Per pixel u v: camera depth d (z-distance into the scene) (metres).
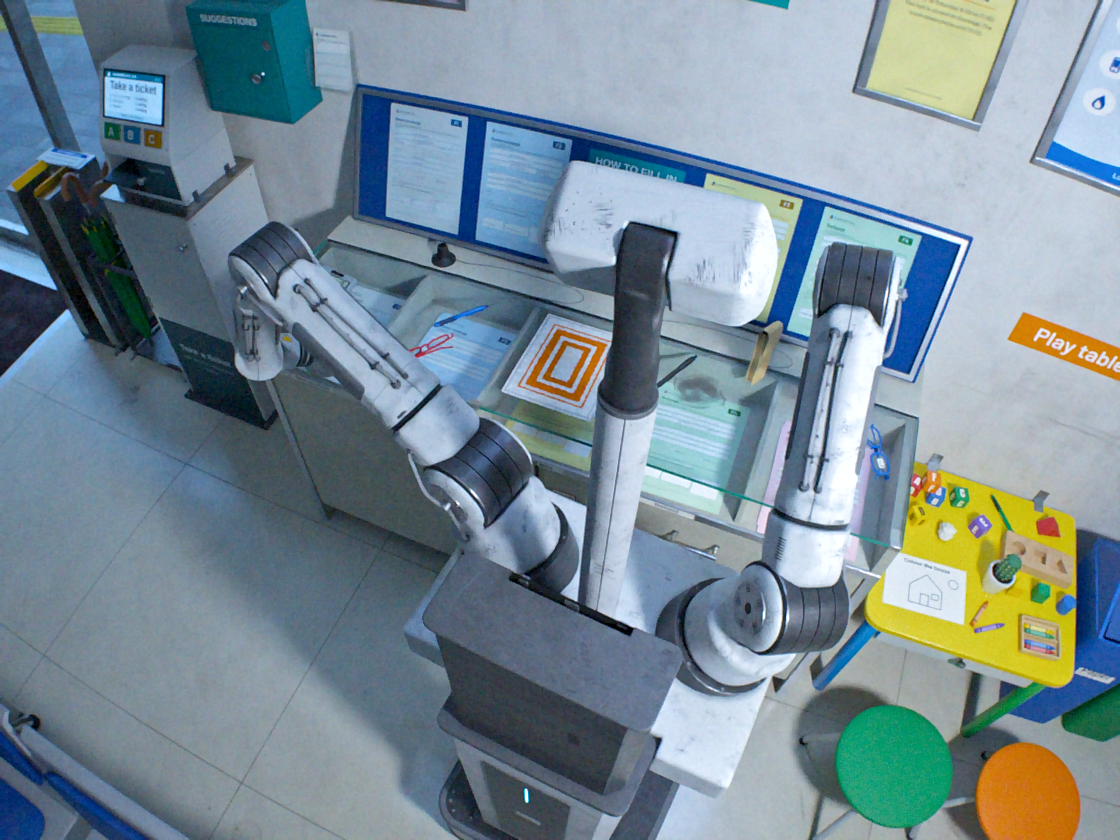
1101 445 1.660
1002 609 1.678
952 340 1.647
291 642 2.121
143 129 1.809
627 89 1.523
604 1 1.393
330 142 1.949
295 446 2.068
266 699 2.010
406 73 1.696
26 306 2.996
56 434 2.565
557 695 0.716
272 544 2.321
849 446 0.858
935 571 1.744
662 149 1.591
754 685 1.033
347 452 1.972
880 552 1.440
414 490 1.978
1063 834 1.522
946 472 1.930
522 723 0.853
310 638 2.132
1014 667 1.584
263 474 2.484
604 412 0.636
